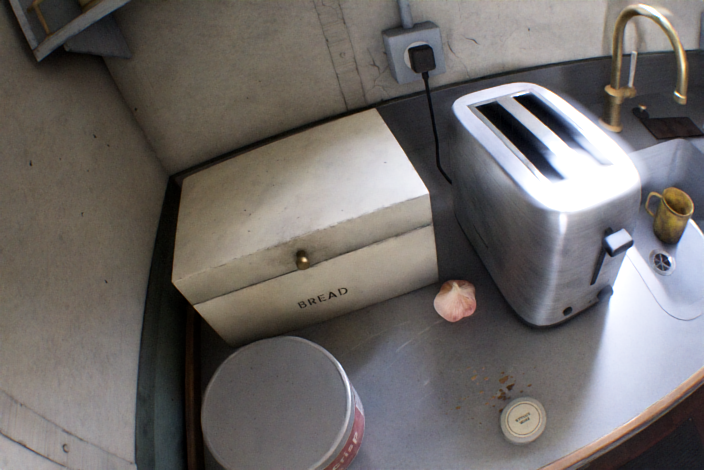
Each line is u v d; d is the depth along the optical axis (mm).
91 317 363
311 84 617
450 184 657
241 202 495
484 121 435
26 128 308
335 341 520
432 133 718
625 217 332
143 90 557
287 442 367
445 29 579
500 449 373
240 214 480
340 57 589
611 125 642
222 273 441
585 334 427
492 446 378
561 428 364
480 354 456
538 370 419
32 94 320
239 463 360
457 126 457
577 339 427
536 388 406
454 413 417
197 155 666
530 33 594
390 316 524
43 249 312
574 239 334
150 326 474
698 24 555
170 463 398
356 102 652
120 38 472
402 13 534
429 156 717
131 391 388
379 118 544
